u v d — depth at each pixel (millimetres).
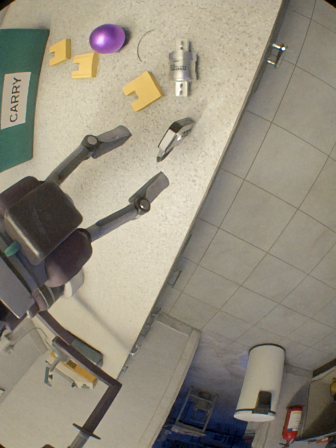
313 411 1227
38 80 254
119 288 430
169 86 209
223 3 132
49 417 893
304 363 1616
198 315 1736
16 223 63
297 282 1231
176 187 271
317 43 551
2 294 64
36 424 799
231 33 153
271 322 1484
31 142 319
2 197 78
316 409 1242
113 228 131
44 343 1219
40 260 72
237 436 4997
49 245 70
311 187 939
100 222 121
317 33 515
